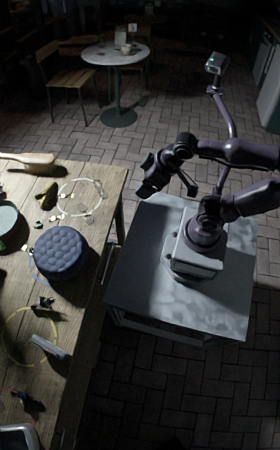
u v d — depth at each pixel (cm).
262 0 309.5
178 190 194.6
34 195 85.7
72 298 70.7
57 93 271.4
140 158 211.6
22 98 268.2
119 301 86.7
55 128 233.3
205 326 82.6
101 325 114.9
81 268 70.8
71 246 70.6
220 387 123.7
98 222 84.2
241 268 94.0
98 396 120.5
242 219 105.8
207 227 68.2
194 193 60.0
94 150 216.0
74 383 100.0
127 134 228.3
